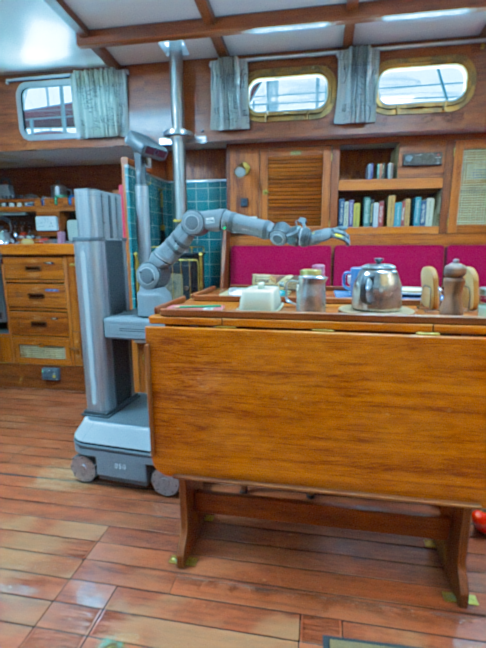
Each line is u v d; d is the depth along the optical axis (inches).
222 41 76.66
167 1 67.55
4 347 104.76
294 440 39.38
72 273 97.45
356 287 40.98
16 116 93.47
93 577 45.59
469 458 36.74
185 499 46.88
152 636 38.73
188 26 72.11
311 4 67.82
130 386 70.26
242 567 46.93
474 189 84.46
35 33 76.82
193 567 46.95
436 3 65.03
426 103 77.93
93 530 53.12
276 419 39.29
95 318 61.28
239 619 40.45
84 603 42.29
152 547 50.07
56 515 56.05
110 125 88.30
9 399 98.18
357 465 38.75
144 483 60.14
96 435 61.38
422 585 44.37
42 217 109.55
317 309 39.68
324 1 67.06
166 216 98.51
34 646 37.78
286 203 91.40
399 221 88.90
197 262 79.54
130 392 70.36
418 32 74.63
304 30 74.66
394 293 39.58
